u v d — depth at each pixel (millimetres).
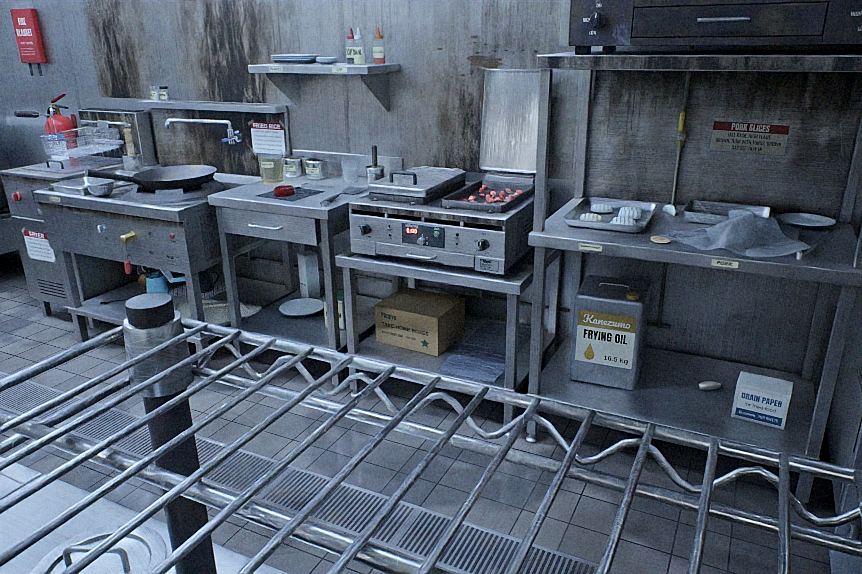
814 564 1862
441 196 2513
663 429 265
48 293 3474
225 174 3422
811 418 2199
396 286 3132
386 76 2835
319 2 2893
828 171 2237
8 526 885
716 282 2527
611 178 2568
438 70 2750
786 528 210
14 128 4113
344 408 281
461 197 2509
